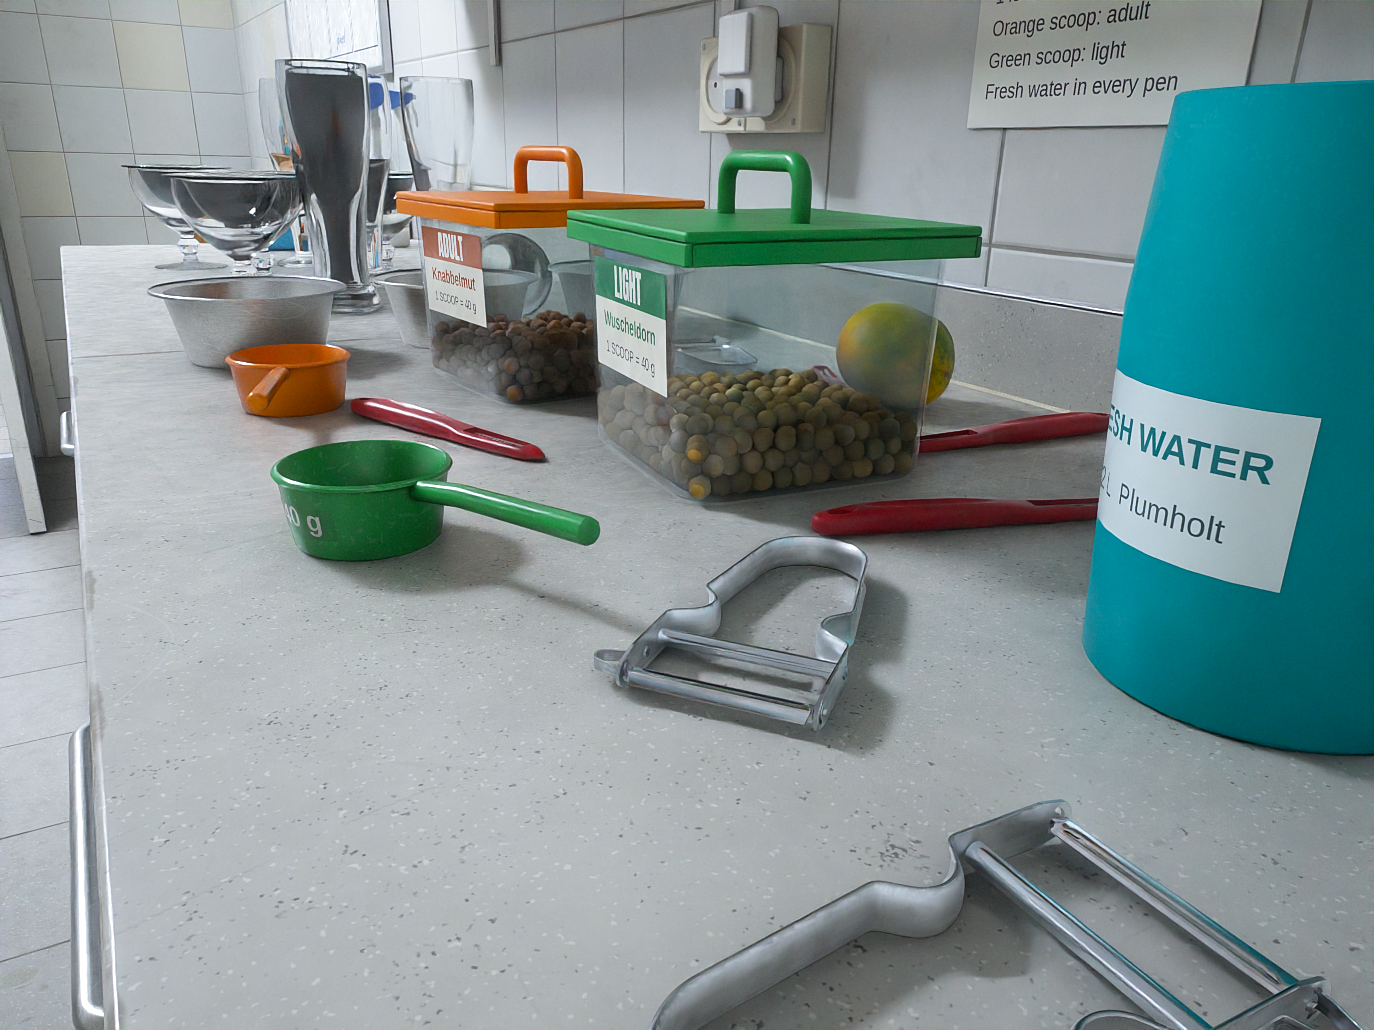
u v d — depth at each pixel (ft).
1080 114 2.204
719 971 0.663
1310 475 0.905
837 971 0.720
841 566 1.389
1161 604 1.026
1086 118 2.193
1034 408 2.317
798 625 1.238
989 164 2.448
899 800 0.909
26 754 6.203
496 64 4.956
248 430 2.025
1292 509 0.919
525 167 2.451
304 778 0.925
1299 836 0.875
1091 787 0.934
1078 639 1.217
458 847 0.838
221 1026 0.669
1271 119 0.869
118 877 0.801
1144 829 0.878
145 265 4.545
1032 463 1.905
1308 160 0.852
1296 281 0.872
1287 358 0.887
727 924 0.760
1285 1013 0.661
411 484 1.377
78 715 6.621
